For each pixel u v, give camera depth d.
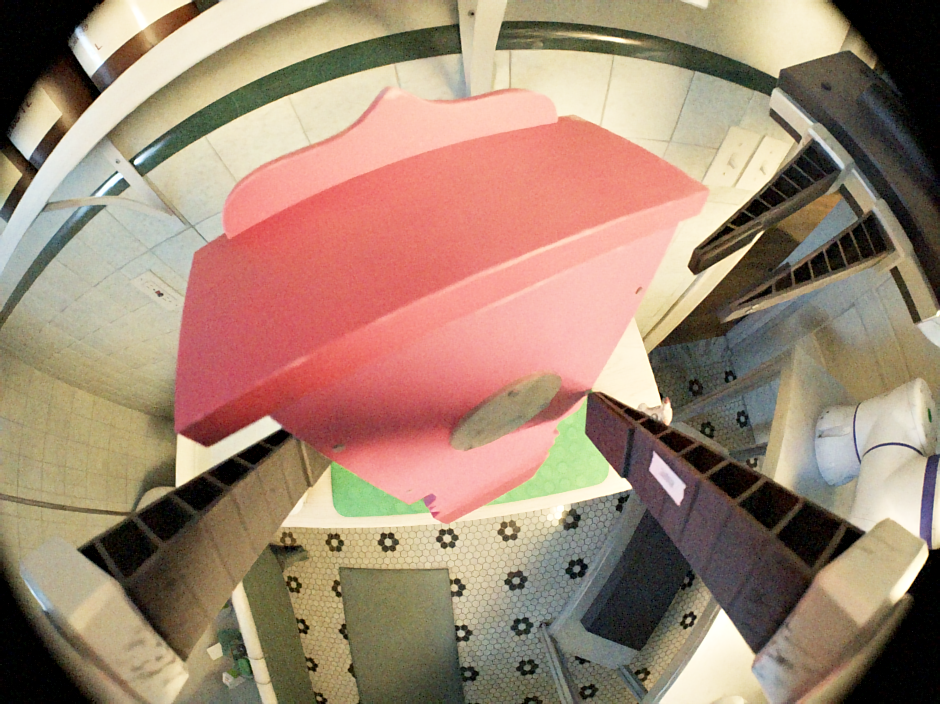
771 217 0.079
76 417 0.653
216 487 0.050
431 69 0.229
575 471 0.487
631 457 0.077
